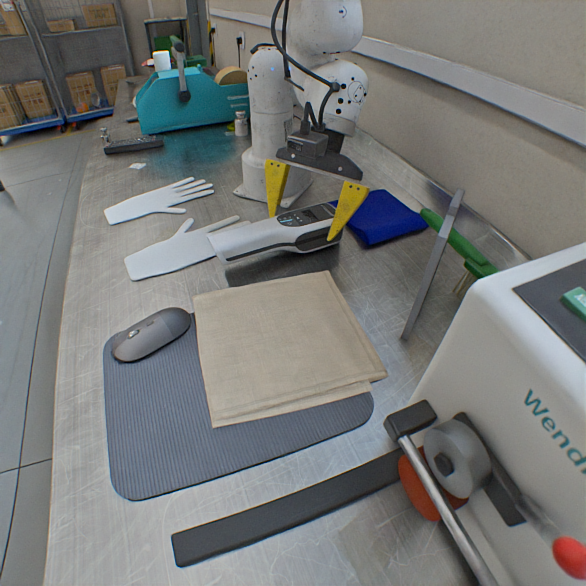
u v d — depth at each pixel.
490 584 0.184
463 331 0.218
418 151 0.690
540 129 0.427
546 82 0.398
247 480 0.329
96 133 1.026
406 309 0.498
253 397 0.388
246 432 0.362
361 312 0.494
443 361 0.246
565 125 0.377
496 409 0.201
